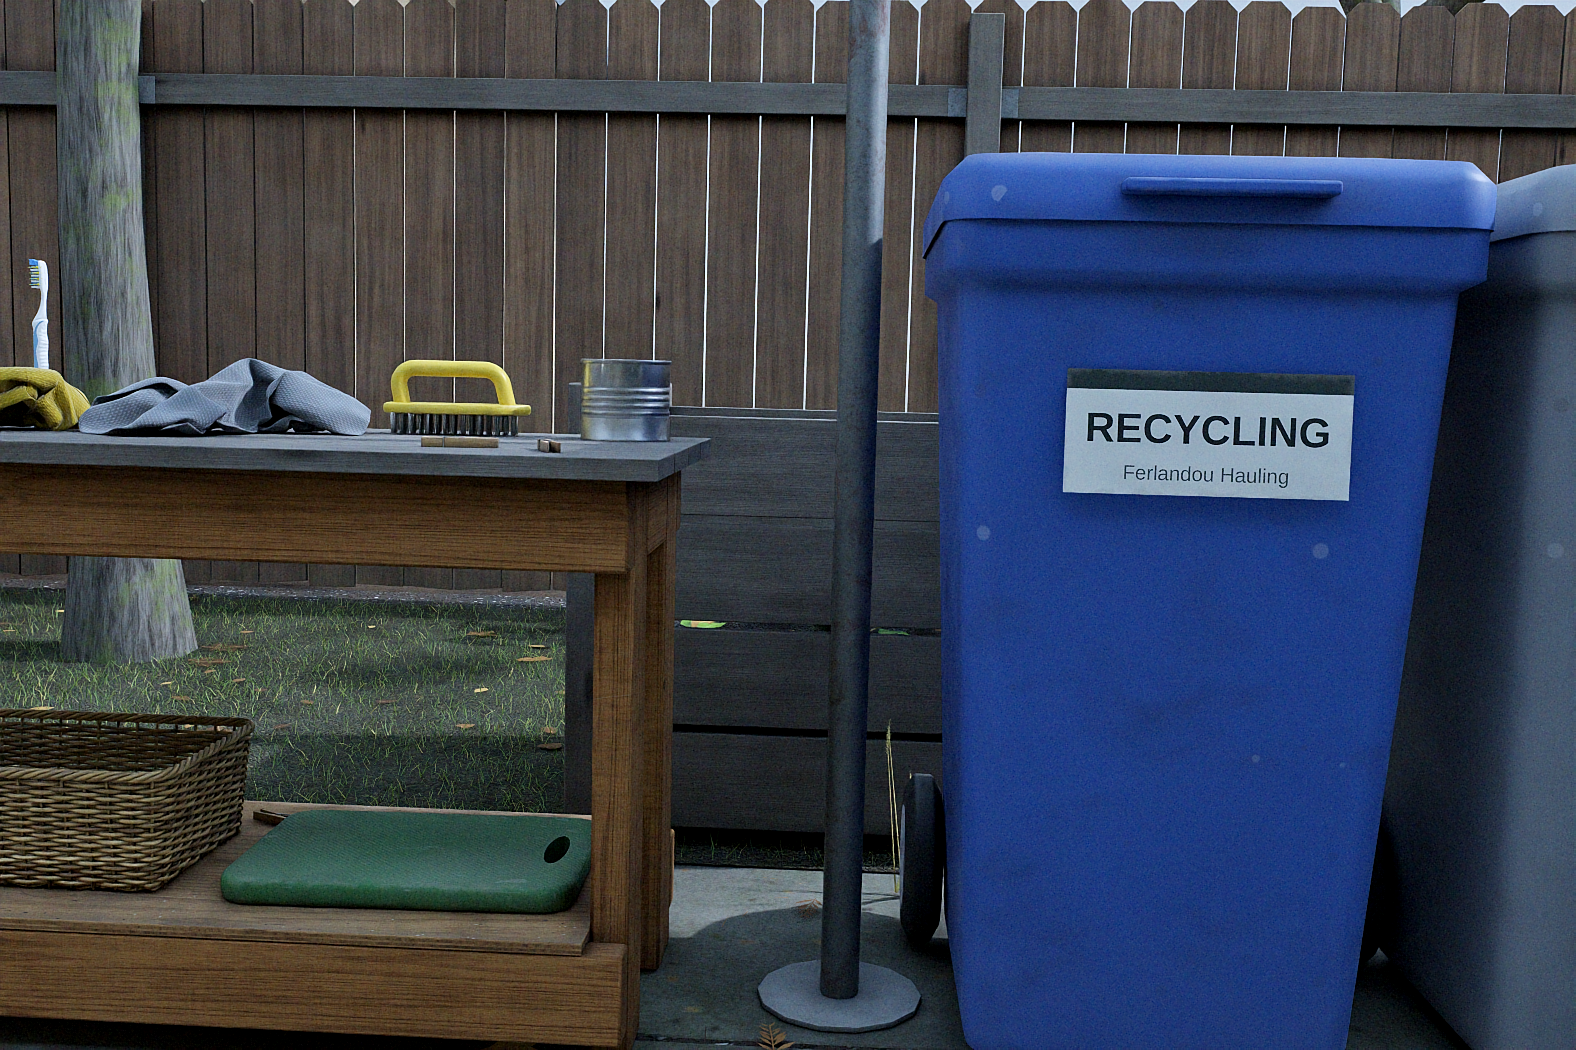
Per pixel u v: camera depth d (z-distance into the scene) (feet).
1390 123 12.884
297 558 4.425
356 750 8.424
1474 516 4.699
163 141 13.635
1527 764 4.425
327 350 13.745
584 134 13.417
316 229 13.635
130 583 10.705
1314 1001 4.560
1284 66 13.015
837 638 5.072
